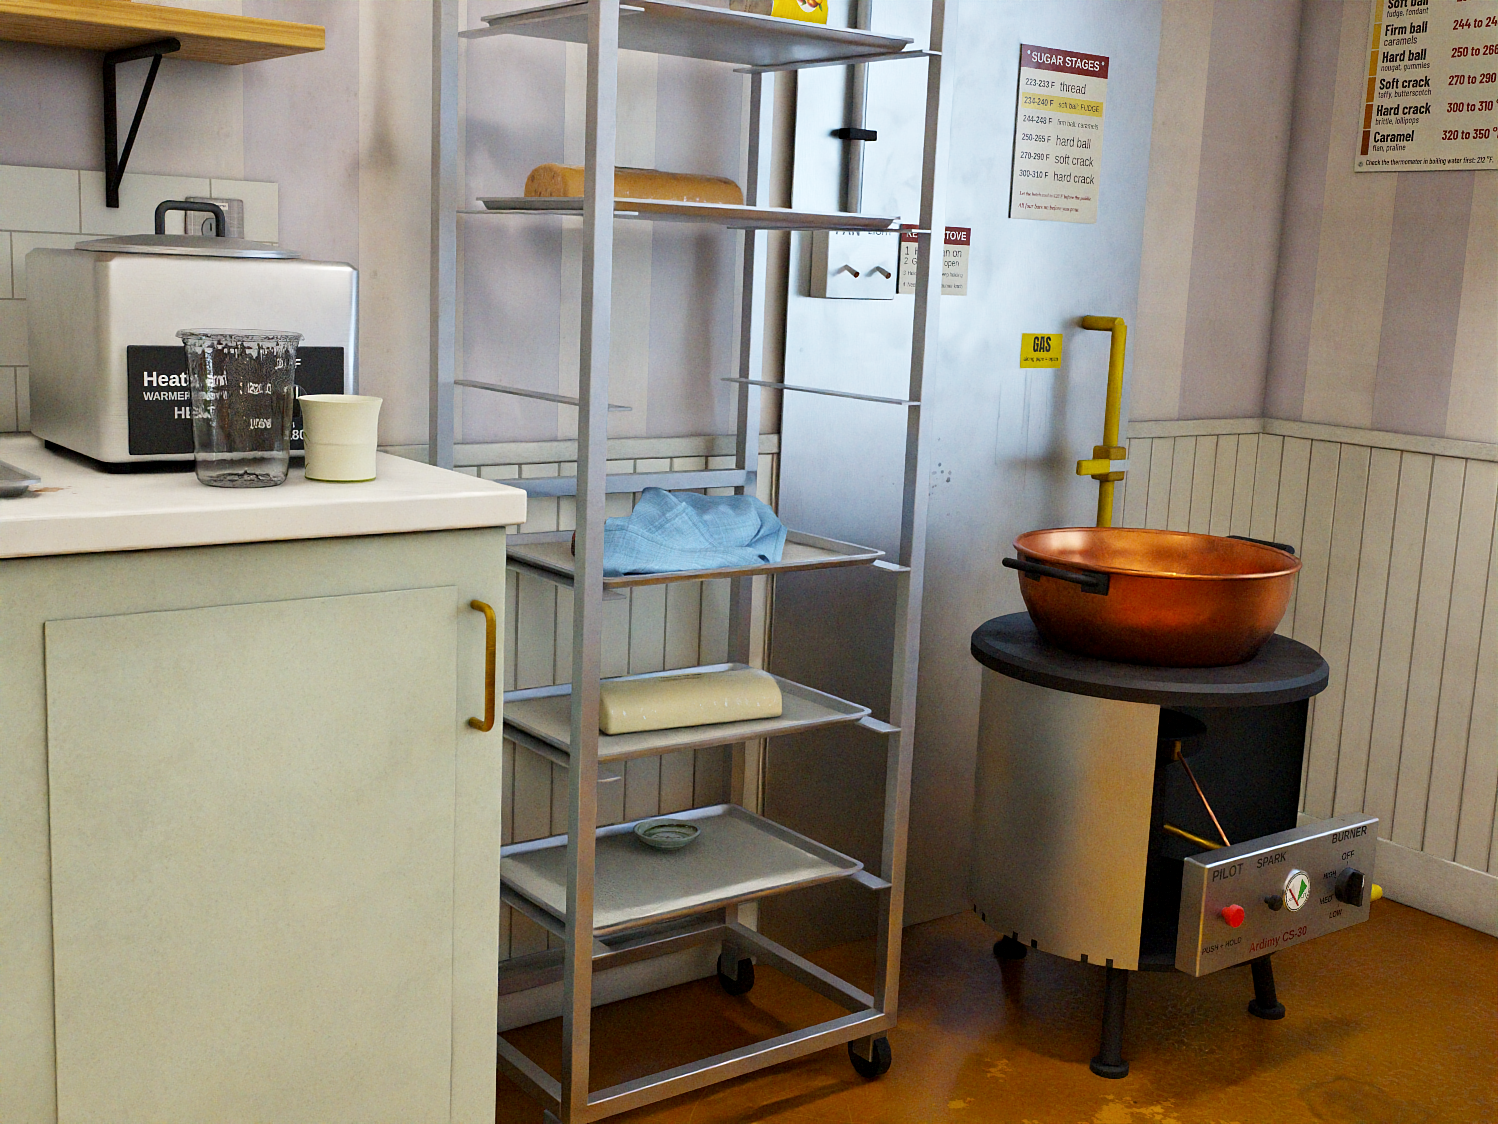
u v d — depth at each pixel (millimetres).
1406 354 3119
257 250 1727
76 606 1457
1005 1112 2335
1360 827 2496
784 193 2582
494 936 1767
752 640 2679
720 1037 2522
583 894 2027
